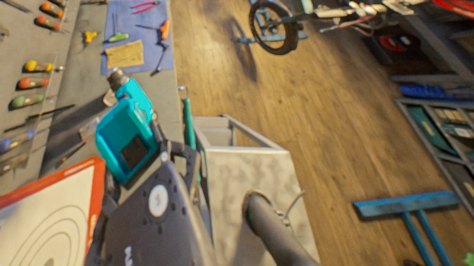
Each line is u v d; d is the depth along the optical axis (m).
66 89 0.695
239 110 1.356
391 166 1.133
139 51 0.768
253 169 0.606
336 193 1.076
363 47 1.594
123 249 0.135
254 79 1.479
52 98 0.636
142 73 0.721
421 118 1.196
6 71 0.458
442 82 1.261
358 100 1.359
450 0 0.747
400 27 1.689
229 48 1.638
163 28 0.811
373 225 0.991
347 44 1.616
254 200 0.545
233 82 1.472
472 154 0.982
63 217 0.407
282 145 1.225
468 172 1.064
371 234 0.972
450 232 0.954
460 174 1.022
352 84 1.426
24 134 0.465
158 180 0.170
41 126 0.569
